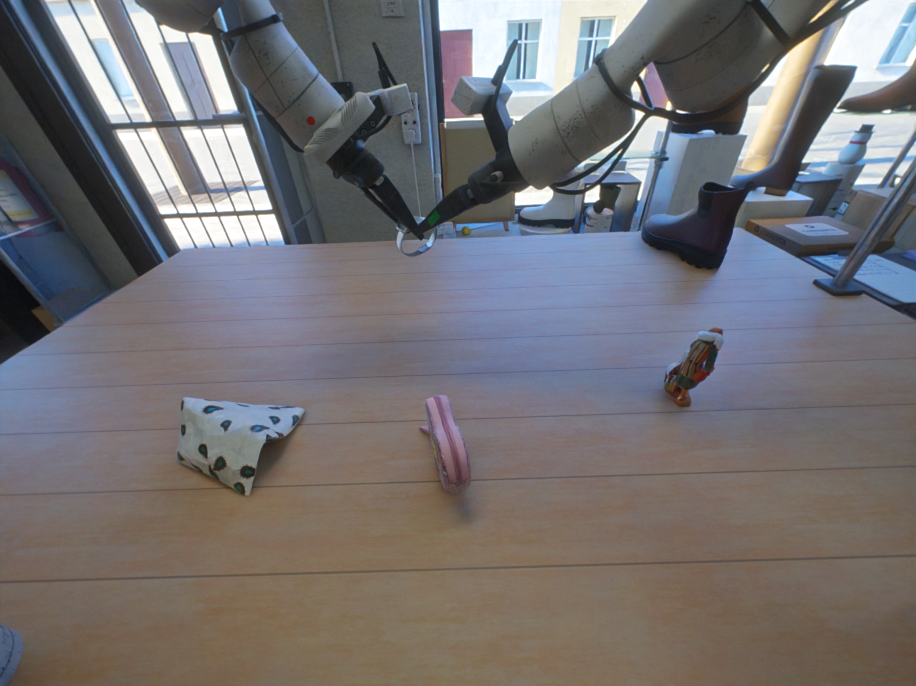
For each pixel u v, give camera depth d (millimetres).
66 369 641
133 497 434
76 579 363
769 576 344
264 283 892
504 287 831
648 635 311
